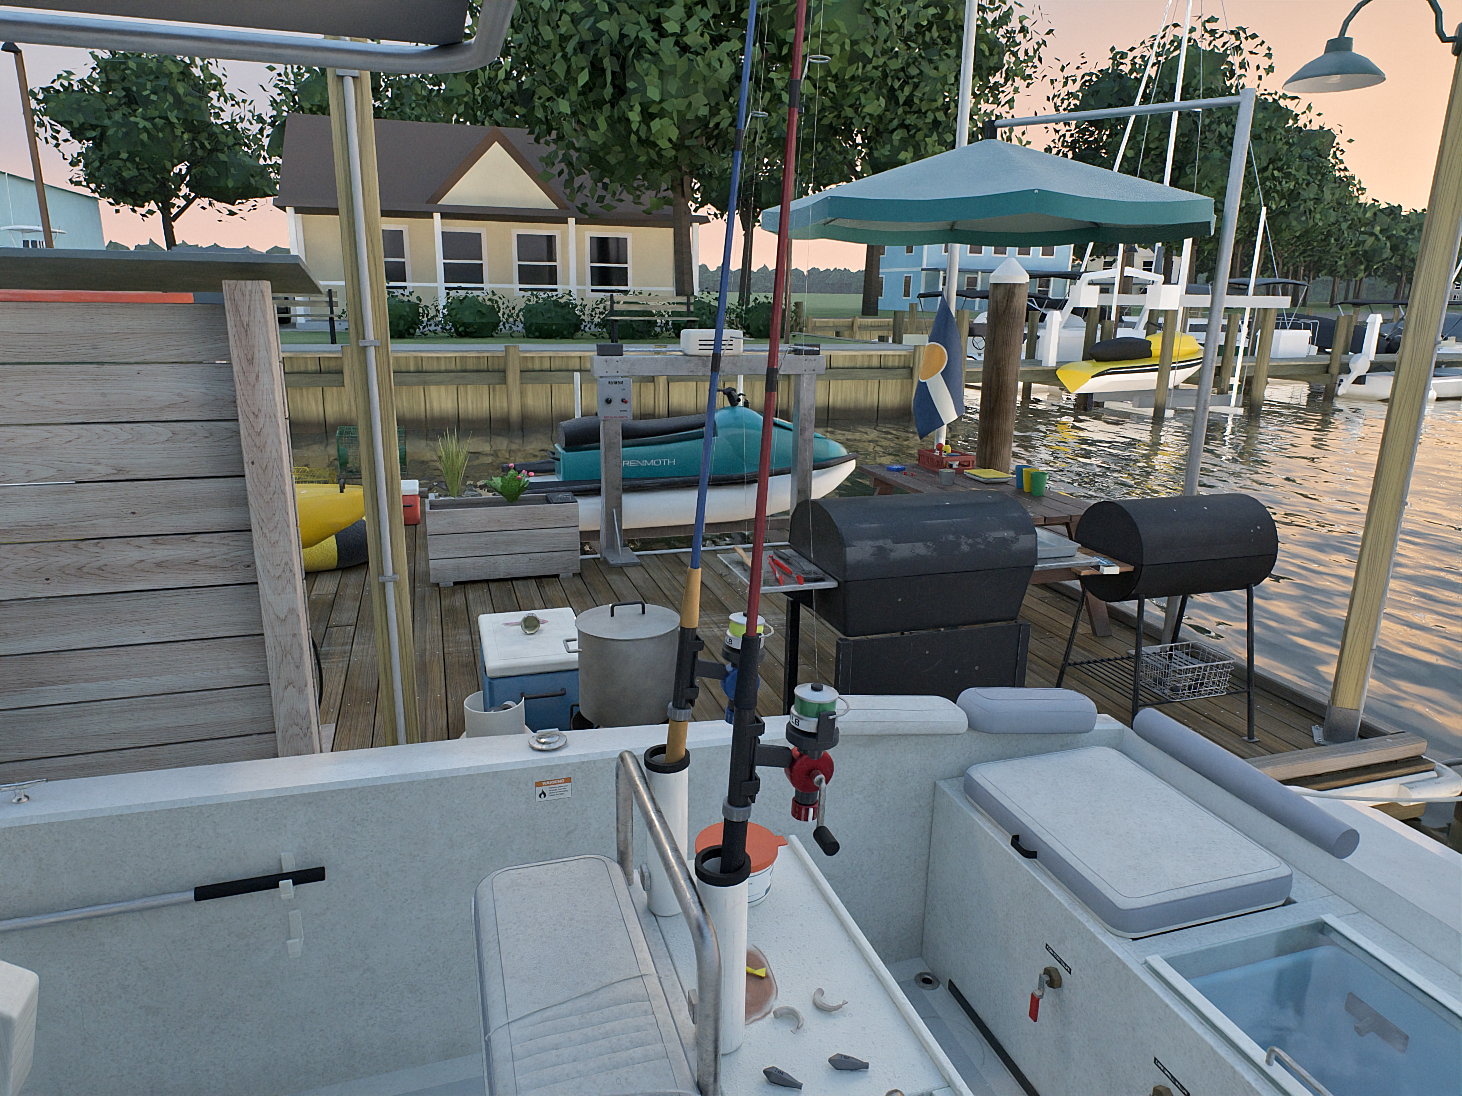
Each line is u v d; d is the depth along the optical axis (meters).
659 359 6.204
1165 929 1.833
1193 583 3.630
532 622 3.821
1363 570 3.633
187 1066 1.990
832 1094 1.035
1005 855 2.115
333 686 4.207
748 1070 1.065
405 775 1.984
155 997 1.932
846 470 7.541
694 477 6.737
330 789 1.934
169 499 2.292
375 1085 2.104
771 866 1.354
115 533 2.275
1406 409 3.457
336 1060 2.092
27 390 2.147
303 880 1.921
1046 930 1.984
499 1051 1.012
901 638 3.011
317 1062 2.079
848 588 2.904
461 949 2.117
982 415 6.731
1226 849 1.973
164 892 1.883
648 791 1.210
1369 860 2.528
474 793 2.032
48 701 2.323
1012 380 6.597
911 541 2.951
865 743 2.311
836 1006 1.153
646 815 1.163
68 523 2.239
